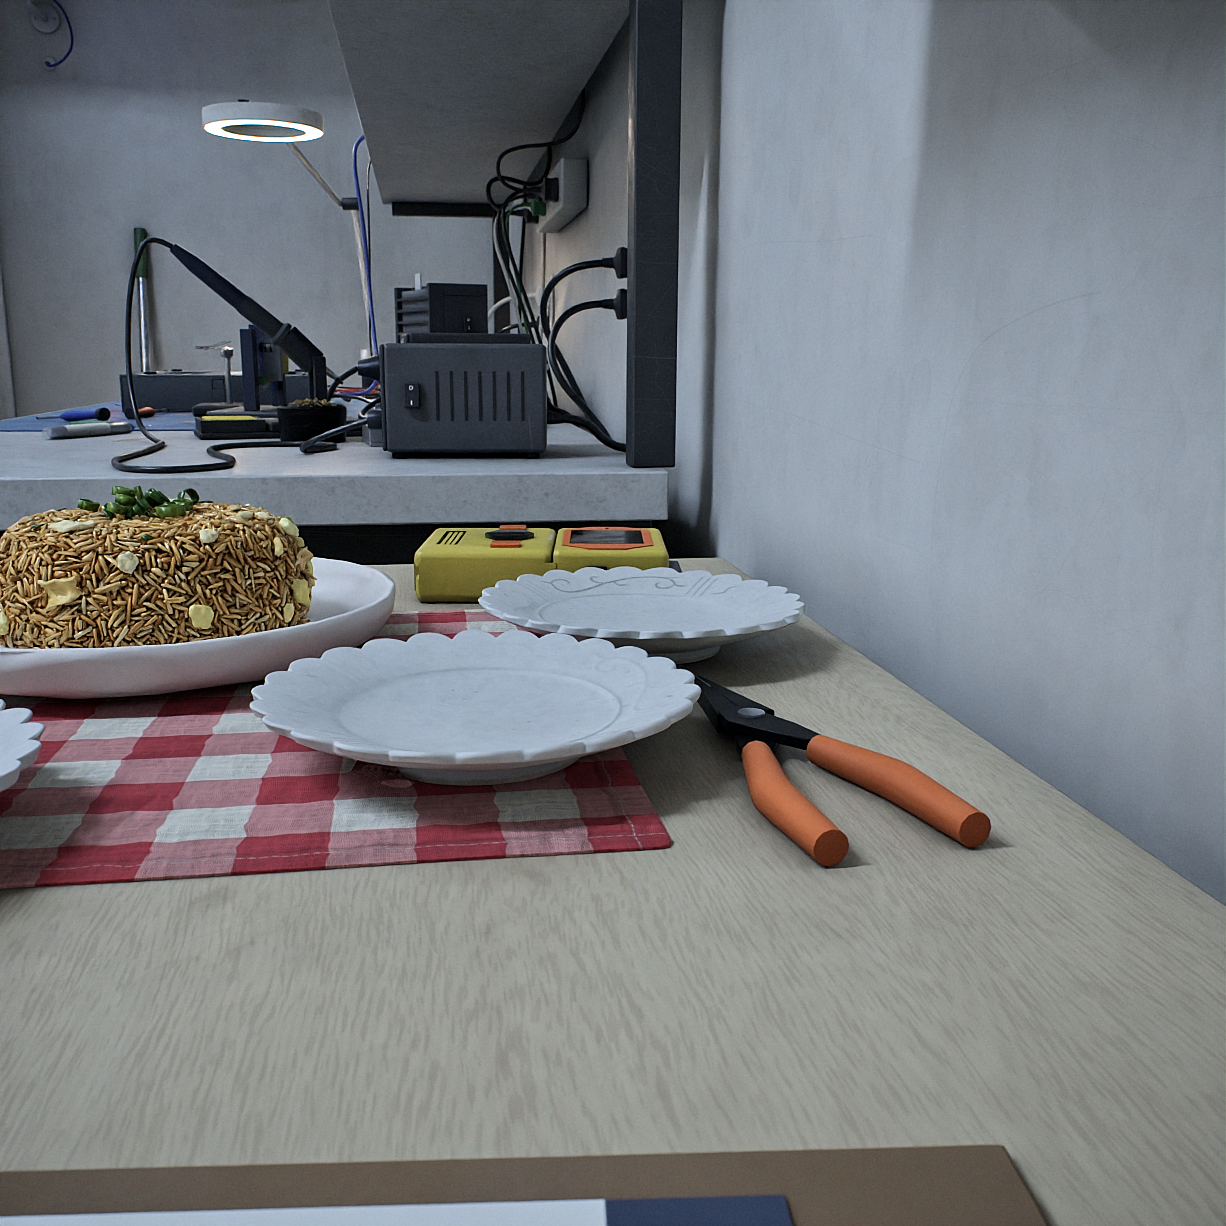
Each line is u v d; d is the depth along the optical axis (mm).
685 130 974
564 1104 219
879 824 350
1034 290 427
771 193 742
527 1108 218
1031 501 433
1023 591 441
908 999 255
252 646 458
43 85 2879
